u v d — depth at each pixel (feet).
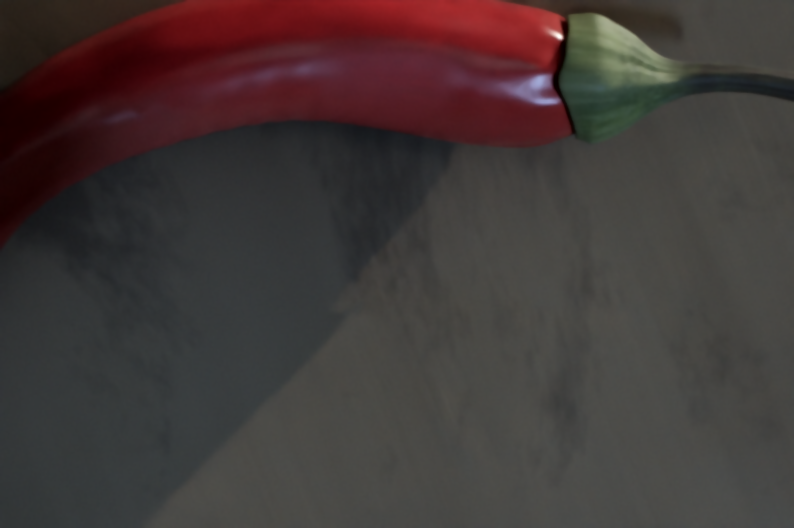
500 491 0.506
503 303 0.513
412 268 0.506
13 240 0.473
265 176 0.496
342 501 0.492
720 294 0.534
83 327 0.476
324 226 0.499
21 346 0.471
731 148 0.540
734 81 0.494
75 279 0.477
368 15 0.460
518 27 0.473
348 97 0.464
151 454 0.478
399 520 0.496
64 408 0.472
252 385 0.488
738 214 0.539
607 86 0.473
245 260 0.491
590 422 0.517
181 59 0.448
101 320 0.478
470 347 0.508
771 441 0.533
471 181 0.514
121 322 0.479
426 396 0.503
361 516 0.493
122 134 0.451
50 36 0.482
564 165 0.523
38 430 0.469
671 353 0.527
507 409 0.509
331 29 0.456
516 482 0.508
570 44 0.474
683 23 0.540
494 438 0.507
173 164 0.488
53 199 0.477
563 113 0.479
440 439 0.502
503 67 0.468
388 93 0.466
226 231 0.491
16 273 0.472
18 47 0.479
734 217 0.538
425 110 0.472
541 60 0.471
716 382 0.530
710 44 0.542
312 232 0.498
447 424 0.503
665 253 0.530
